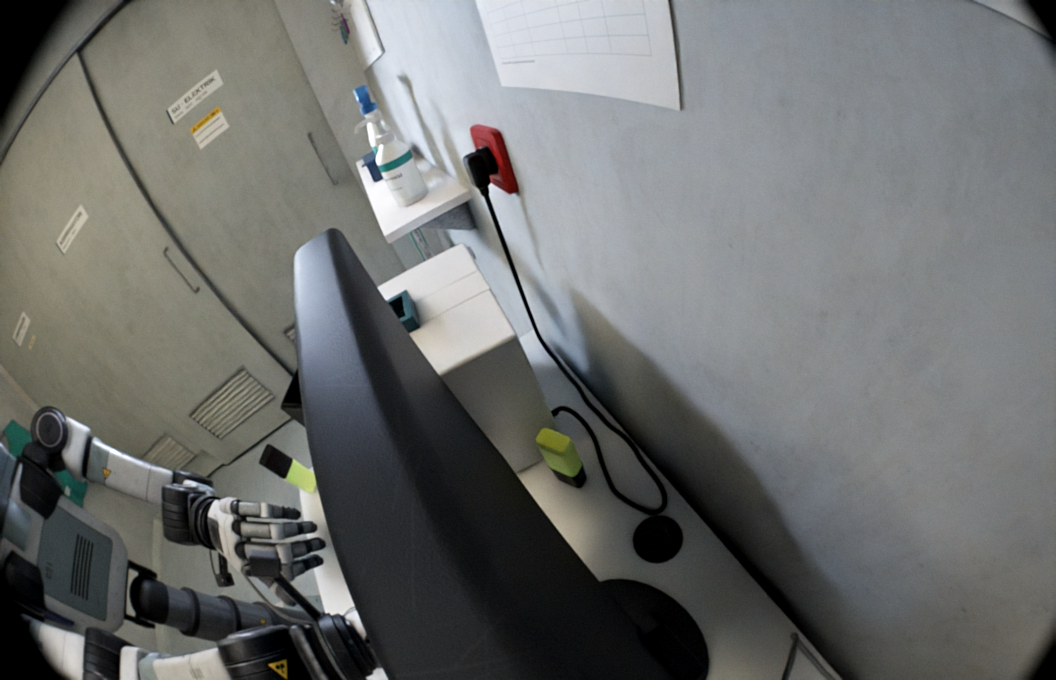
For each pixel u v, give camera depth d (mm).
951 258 67
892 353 108
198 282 1058
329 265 142
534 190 366
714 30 100
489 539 65
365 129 1145
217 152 871
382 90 844
